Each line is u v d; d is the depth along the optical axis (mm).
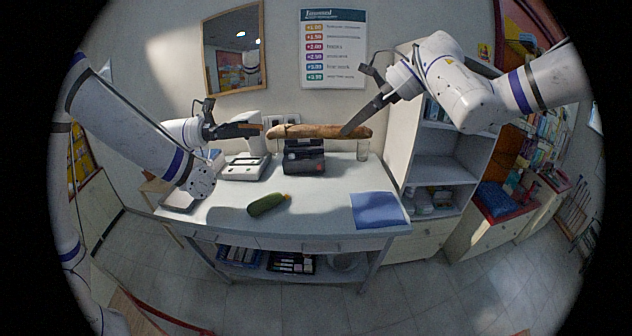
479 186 920
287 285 1046
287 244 557
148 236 1162
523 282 602
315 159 709
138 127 190
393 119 750
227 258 861
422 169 774
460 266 1028
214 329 650
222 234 544
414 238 899
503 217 702
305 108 791
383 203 576
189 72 617
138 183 1072
